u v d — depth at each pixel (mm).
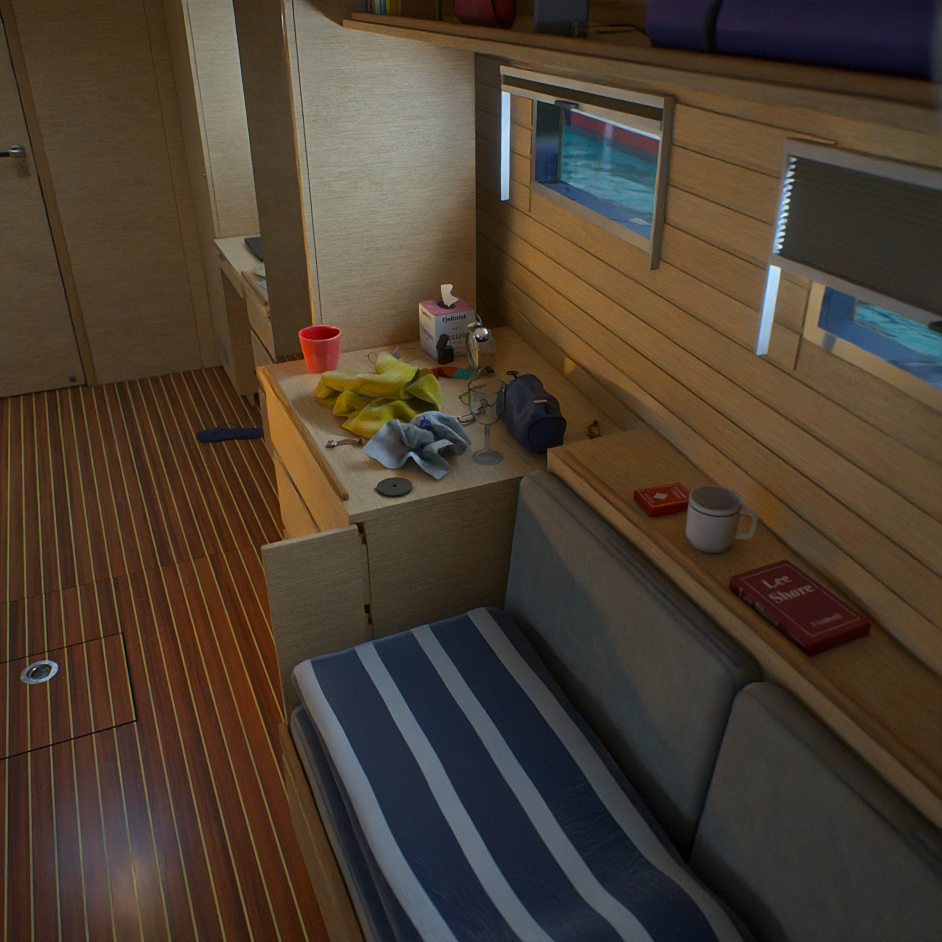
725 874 1315
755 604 1347
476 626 1779
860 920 1084
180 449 3719
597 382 2102
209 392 4215
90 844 2046
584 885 1285
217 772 2226
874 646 1281
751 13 961
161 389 4250
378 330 2449
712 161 1529
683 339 1707
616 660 1528
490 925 1233
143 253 4117
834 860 1112
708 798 1347
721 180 1513
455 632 1772
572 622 1655
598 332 2050
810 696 1220
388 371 2060
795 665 1244
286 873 1976
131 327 4240
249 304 3258
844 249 1180
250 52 2400
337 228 2279
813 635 1266
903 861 1024
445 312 2335
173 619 2750
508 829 1368
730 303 1544
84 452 3703
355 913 1530
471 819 1384
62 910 1904
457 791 1431
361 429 1981
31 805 2143
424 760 1487
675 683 1378
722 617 1372
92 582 2918
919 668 1241
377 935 1392
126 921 1880
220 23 3355
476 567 1901
